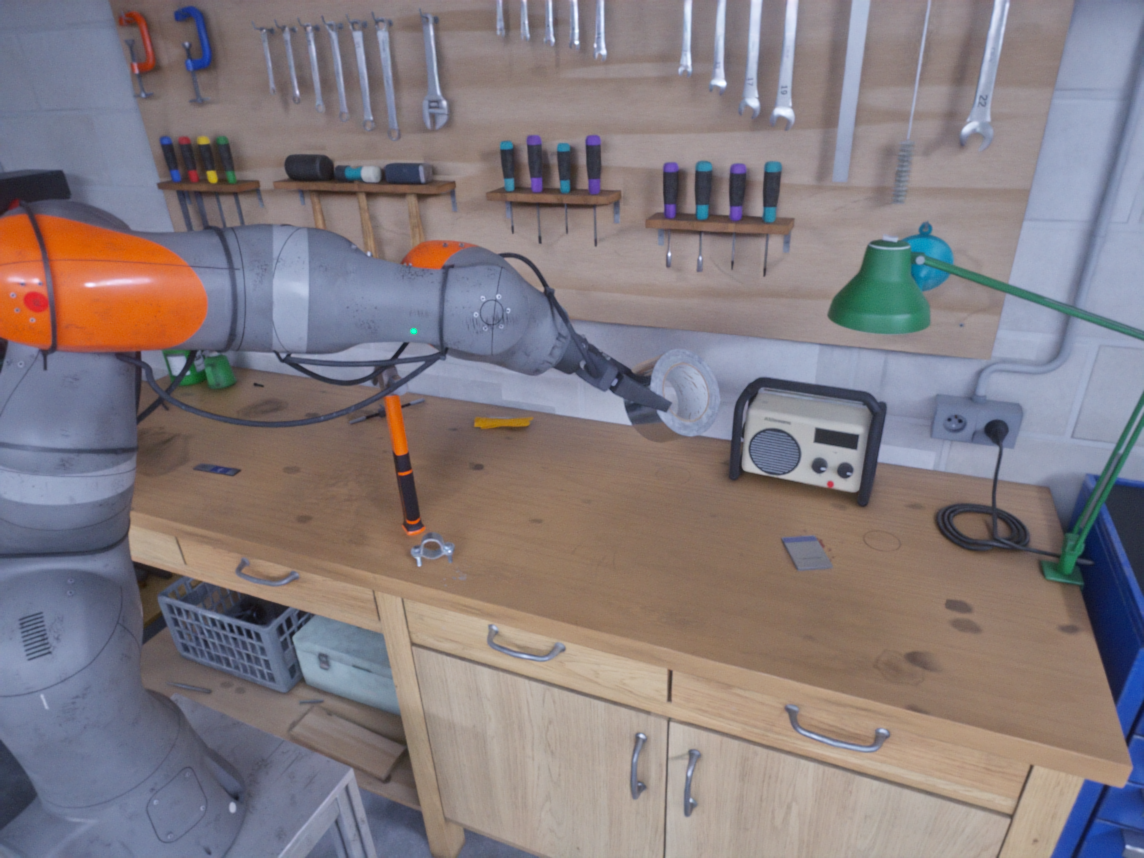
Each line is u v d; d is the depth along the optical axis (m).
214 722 1.159
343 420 1.792
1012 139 1.162
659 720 1.210
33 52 1.915
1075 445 1.369
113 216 0.717
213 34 1.636
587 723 1.284
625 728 1.252
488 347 0.793
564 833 1.465
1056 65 1.100
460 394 1.879
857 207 1.293
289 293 0.718
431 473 1.545
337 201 1.709
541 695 1.298
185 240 0.674
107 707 0.785
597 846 1.441
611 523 1.356
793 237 1.358
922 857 1.123
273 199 1.778
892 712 0.960
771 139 1.297
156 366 2.298
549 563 1.255
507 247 1.594
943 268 1.037
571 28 1.309
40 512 0.709
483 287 0.766
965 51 1.135
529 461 1.577
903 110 1.202
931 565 1.213
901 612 1.115
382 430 1.736
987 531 1.292
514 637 1.256
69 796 0.827
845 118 1.213
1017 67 1.119
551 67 1.387
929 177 1.230
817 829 1.183
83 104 1.928
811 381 1.510
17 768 1.977
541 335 0.851
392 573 1.245
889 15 1.152
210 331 0.698
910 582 1.177
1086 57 1.114
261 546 1.335
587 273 1.549
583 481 1.494
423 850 1.735
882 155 1.242
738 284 1.436
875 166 1.254
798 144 1.284
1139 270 1.210
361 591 1.363
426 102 1.470
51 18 1.843
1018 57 1.113
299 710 1.903
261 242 0.715
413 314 0.749
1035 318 1.301
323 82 1.585
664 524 1.347
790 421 1.378
